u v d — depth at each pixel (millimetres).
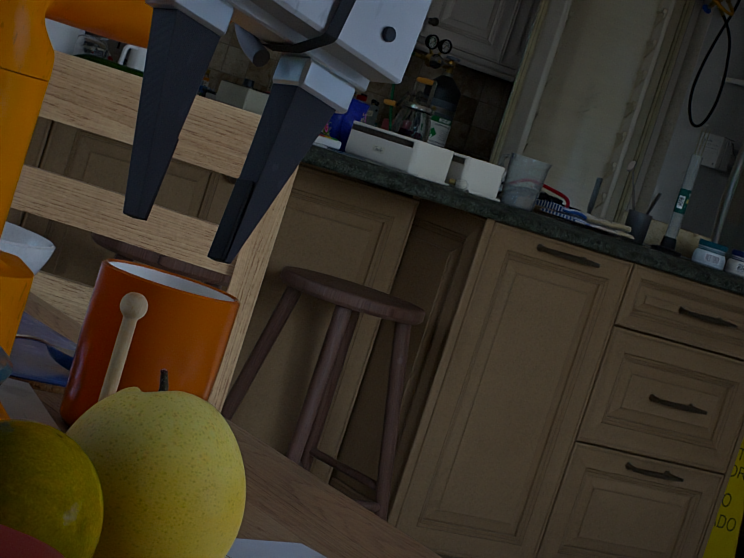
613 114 6846
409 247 4482
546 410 4459
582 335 4472
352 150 4405
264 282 4318
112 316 1065
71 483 682
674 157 6912
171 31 678
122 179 4087
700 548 4806
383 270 4473
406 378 4374
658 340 4579
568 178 6859
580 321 4459
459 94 6944
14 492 670
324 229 4365
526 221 4269
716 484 4788
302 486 1129
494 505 4445
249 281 2168
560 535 4566
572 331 4445
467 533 4425
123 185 4091
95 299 1079
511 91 6827
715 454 4761
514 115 6824
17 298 970
